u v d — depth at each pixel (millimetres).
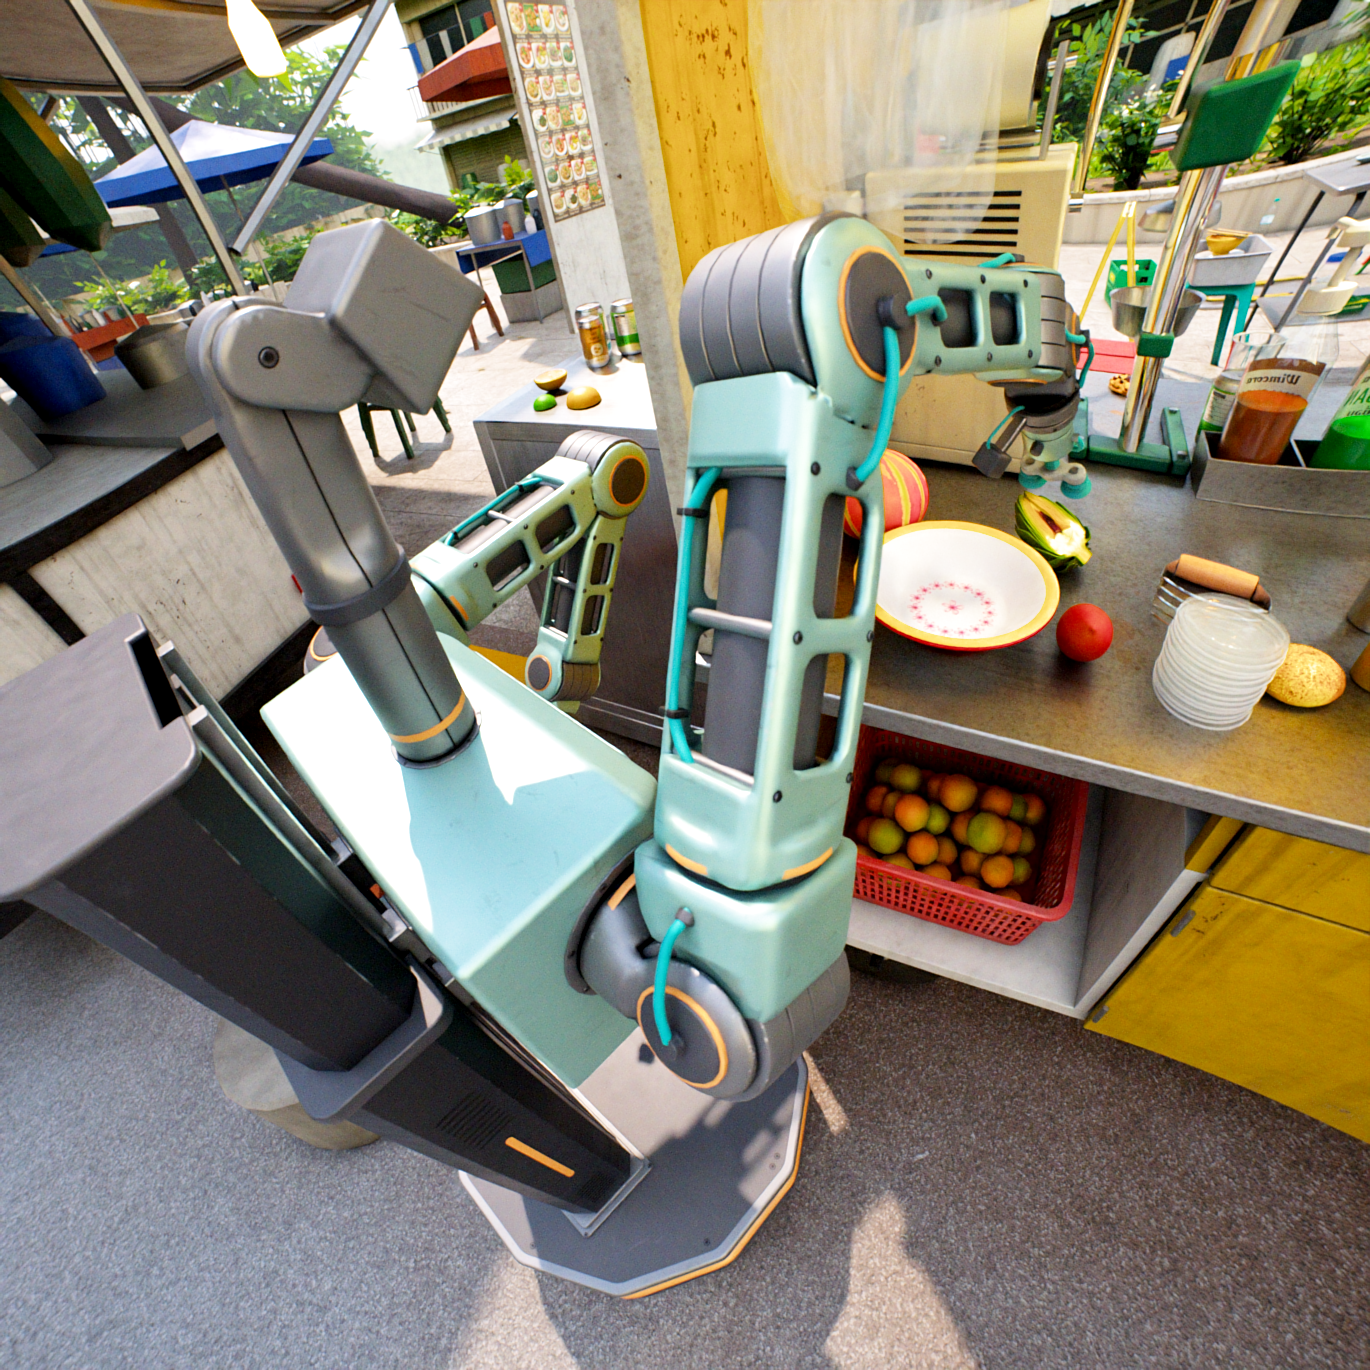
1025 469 648
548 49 2032
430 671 408
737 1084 329
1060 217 659
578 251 2465
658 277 471
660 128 434
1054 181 639
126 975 1471
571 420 1183
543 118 2102
